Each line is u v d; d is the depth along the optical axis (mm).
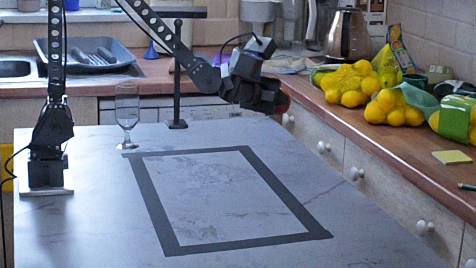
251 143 1935
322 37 3099
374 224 1410
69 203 1505
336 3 2914
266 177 1682
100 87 2291
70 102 2295
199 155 1834
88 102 2309
